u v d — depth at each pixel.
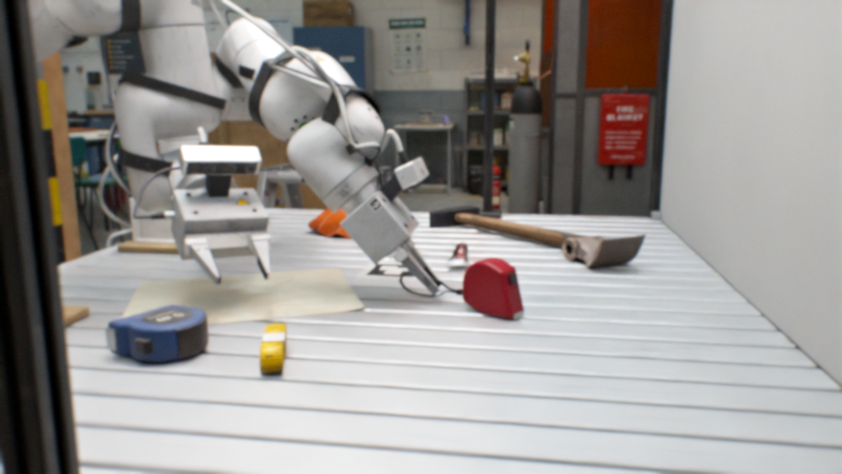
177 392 0.579
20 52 0.239
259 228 0.800
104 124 7.540
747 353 0.665
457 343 0.693
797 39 0.707
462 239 1.212
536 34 7.372
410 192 7.378
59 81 2.326
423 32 7.510
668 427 0.515
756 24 0.837
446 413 0.538
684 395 0.571
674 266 1.012
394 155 7.815
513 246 1.153
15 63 0.240
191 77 0.822
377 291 0.883
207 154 0.772
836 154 0.609
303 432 0.508
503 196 7.052
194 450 0.483
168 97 0.814
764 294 0.782
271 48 0.885
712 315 0.782
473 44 7.473
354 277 0.953
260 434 0.507
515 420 0.528
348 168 0.808
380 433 0.506
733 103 0.922
